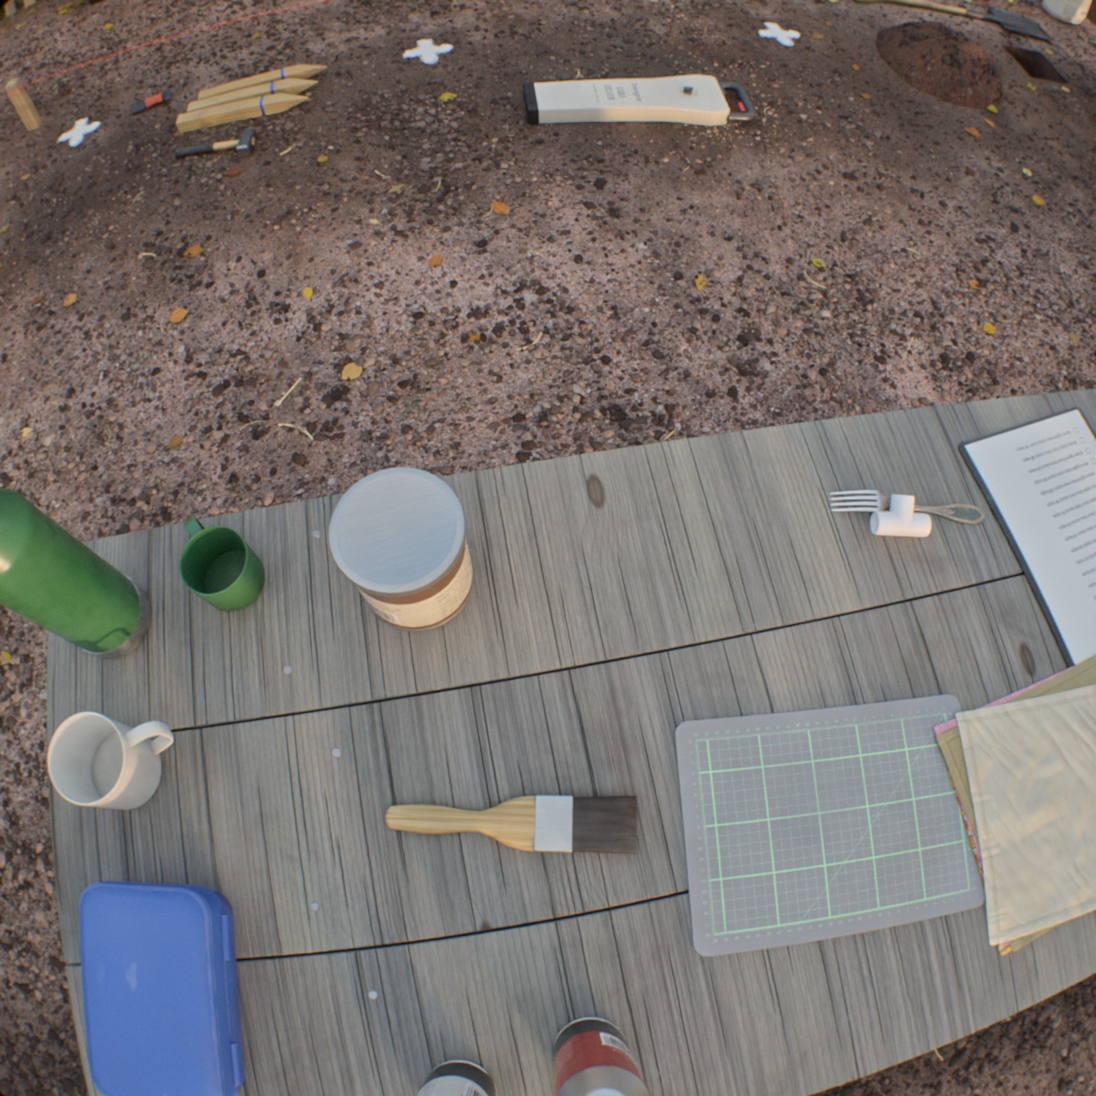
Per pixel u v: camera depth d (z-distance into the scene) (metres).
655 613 0.747
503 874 0.649
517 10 2.403
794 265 1.920
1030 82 2.448
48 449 1.658
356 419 1.700
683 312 1.841
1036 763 0.688
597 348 1.783
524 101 2.140
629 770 0.688
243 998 0.593
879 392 1.772
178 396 1.719
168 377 1.740
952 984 0.609
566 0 2.442
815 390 1.766
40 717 1.410
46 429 1.680
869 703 0.716
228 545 0.742
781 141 2.130
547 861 0.655
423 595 0.648
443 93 2.173
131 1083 0.491
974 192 2.103
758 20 2.438
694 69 2.270
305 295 1.835
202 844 0.646
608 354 1.784
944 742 0.696
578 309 1.834
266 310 1.816
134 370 1.748
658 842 0.664
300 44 2.316
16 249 1.933
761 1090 0.574
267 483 1.633
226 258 1.892
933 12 2.615
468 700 0.709
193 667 0.711
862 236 1.981
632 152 2.076
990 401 0.861
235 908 0.625
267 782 0.672
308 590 0.746
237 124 2.120
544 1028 0.597
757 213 1.992
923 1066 1.194
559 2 2.434
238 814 0.659
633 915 0.638
